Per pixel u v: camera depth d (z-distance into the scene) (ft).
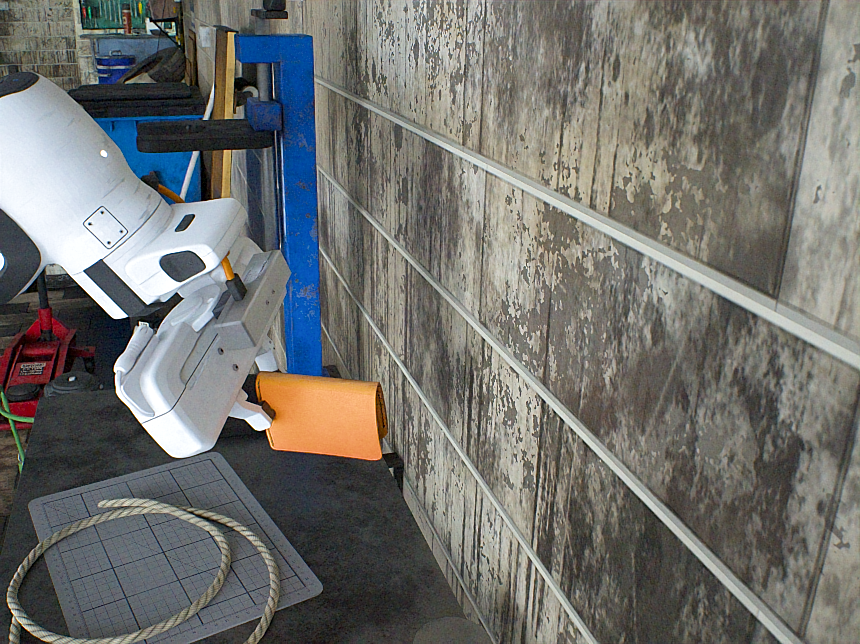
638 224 1.504
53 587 2.518
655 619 1.575
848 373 1.056
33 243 1.855
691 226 1.351
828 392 1.093
